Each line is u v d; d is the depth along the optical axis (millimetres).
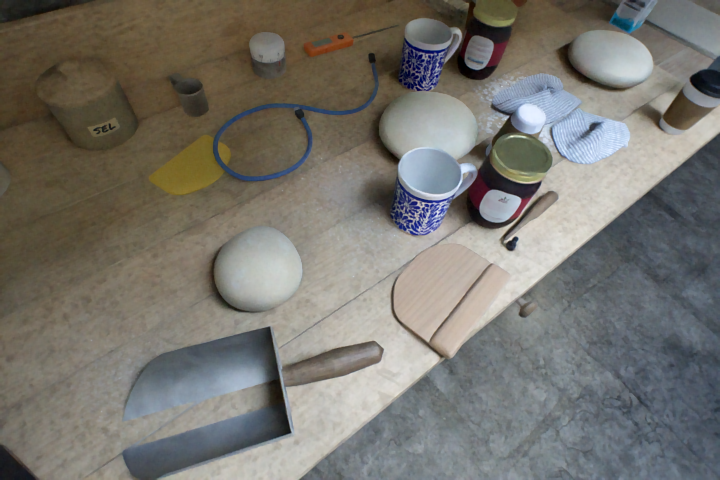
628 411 1321
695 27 1065
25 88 604
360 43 827
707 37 1037
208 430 421
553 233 597
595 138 672
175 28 675
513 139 514
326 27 849
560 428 1277
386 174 637
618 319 1498
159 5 635
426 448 1217
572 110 754
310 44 784
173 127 658
